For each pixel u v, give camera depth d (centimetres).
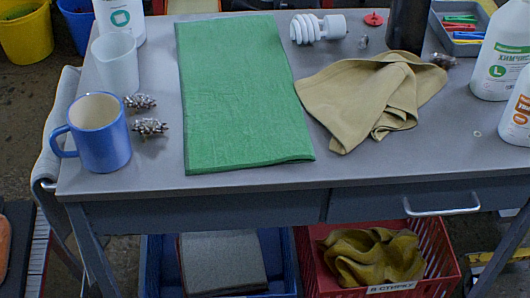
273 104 89.0
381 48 100.9
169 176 79.5
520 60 84.6
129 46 98.6
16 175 189.9
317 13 108.4
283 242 138.1
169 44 101.0
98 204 81.5
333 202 85.0
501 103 91.2
